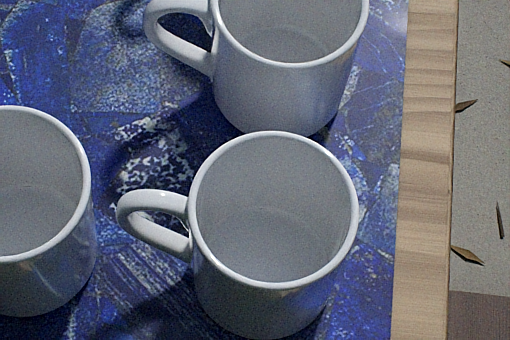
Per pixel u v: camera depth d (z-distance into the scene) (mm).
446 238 704
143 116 723
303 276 681
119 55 739
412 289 690
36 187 693
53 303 660
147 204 602
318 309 656
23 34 741
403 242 701
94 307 676
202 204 634
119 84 731
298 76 641
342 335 676
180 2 647
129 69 735
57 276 627
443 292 690
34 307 654
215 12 643
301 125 700
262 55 735
